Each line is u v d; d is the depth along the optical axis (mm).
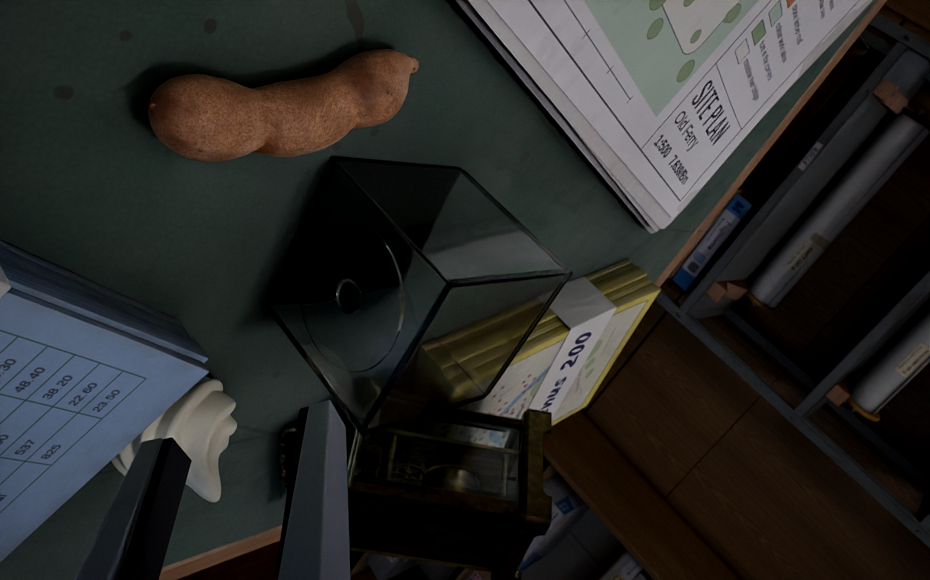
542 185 403
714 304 2150
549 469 2376
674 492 2490
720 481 2397
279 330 335
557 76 319
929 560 2057
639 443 2560
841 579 2191
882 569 2126
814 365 2219
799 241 2063
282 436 397
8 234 216
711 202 605
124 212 237
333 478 121
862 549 2156
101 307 232
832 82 2113
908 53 1725
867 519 2146
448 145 324
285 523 114
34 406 230
